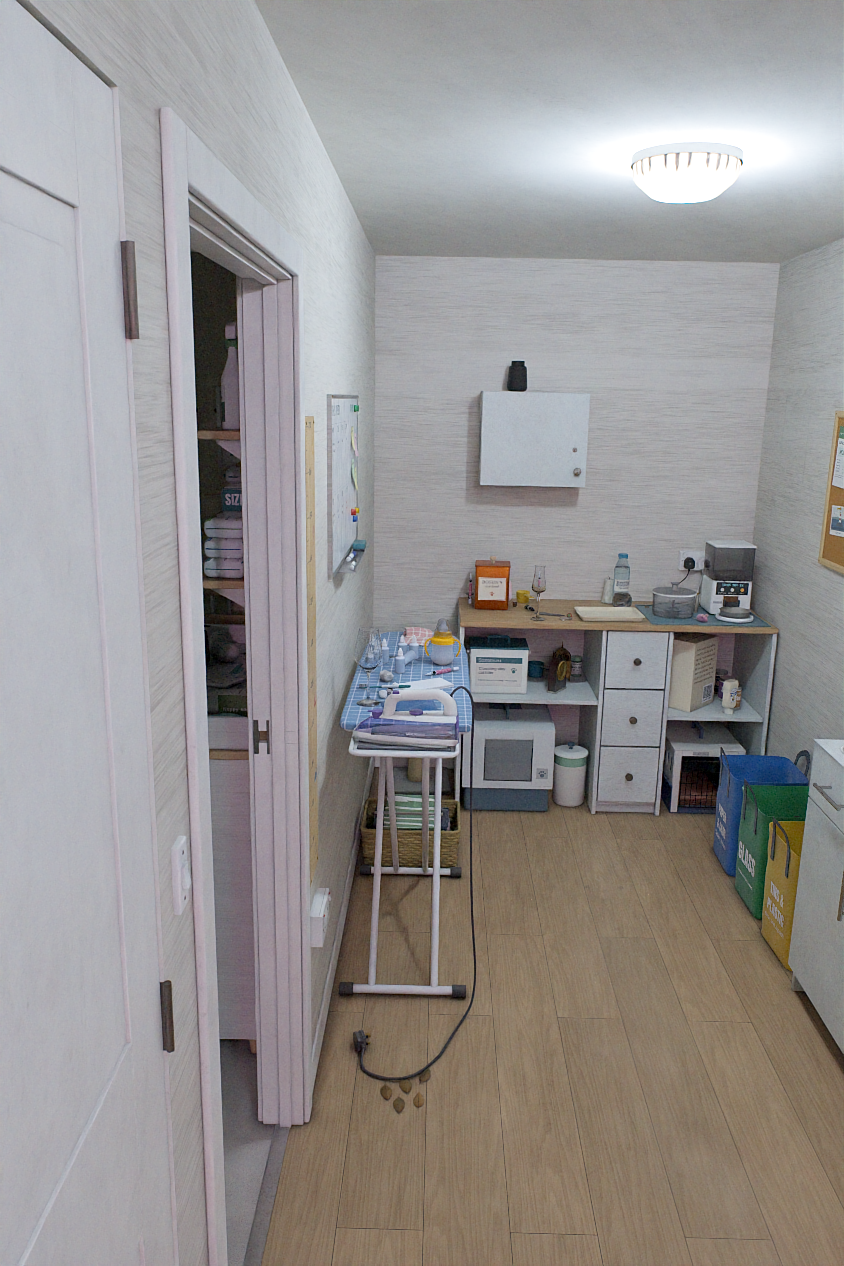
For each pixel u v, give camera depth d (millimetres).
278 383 1959
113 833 951
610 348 4235
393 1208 2146
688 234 3487
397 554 4465
